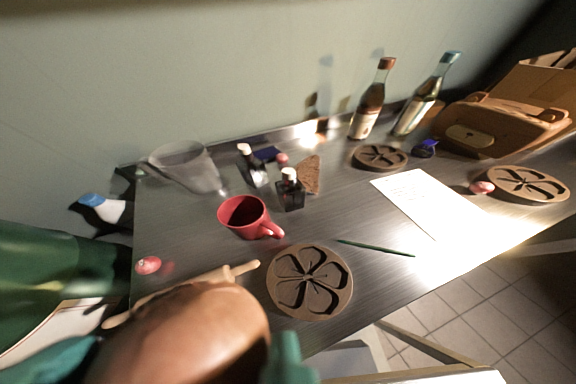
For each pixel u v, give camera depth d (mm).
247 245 334
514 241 310
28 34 248
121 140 414
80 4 243
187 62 339
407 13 412
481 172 430
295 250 299
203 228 366
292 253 296
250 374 64
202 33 313
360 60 468
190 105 406
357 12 373
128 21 271
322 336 237
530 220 336
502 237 316
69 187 465
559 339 790
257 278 293
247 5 304
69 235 347
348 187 421
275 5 317
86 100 331
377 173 449
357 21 387
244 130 518
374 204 382
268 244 333
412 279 278
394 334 548
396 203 379
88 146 399
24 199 448
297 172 450
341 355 632
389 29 427
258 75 405
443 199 379
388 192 401
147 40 295
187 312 70
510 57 654
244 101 445
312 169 456
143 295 285
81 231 622
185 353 58
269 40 357
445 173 435
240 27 324
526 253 900
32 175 407
